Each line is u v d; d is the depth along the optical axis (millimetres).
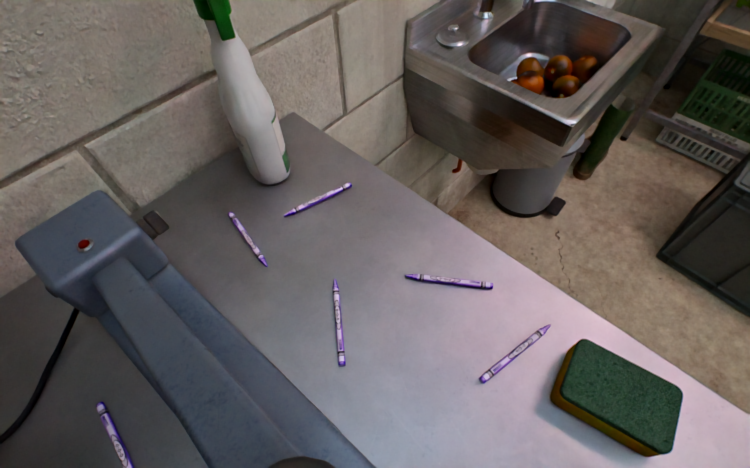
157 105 492
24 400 390
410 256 477
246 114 448
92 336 426
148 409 384
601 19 841
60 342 413
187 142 547
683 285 1445
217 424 193
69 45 389
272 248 486
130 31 421
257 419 189
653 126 1925
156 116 493
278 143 495
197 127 545
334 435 313
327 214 514
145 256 370
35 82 385
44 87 393
